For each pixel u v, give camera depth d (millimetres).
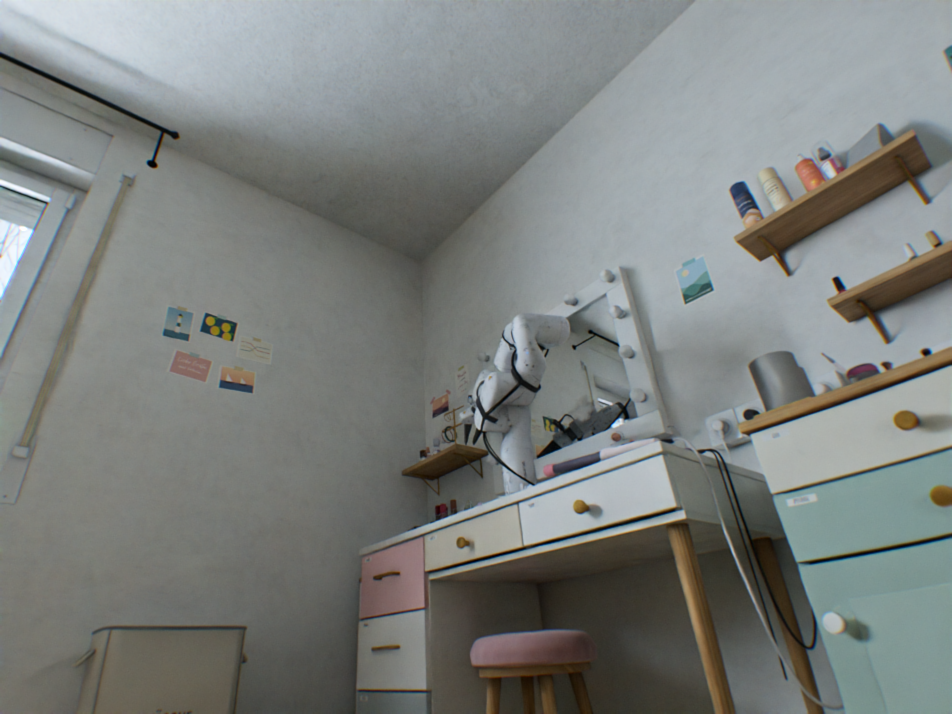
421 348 2862
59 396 1689
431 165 2567
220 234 2361
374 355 2624
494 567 1365
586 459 1215
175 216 2255
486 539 1335
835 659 758
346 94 2223
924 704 655
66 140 2093
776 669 1174
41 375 1682
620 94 2168
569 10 1983
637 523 1033
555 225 2262
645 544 1186
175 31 1959
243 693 1650
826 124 1441
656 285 1746
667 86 1967
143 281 2039
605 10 1990
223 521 1840
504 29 2030
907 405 779
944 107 1213
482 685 1459
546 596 1741
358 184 2642
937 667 658
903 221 1226
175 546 1713
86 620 1484
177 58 2048
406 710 1392
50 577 1474
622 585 1536
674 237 1744
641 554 1314
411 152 2494
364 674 1592
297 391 2256
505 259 2489
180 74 2104
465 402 2417
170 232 2207
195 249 2247
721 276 1566
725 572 1322
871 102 1358
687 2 1979
